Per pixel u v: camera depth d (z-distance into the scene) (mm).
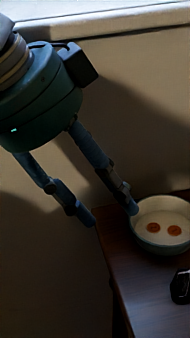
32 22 610
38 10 648
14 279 947
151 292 665
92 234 918
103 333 1155
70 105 409
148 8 633
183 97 763
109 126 764
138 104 750
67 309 1055
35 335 1089
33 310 1027
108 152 798
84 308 1069
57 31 613
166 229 756
